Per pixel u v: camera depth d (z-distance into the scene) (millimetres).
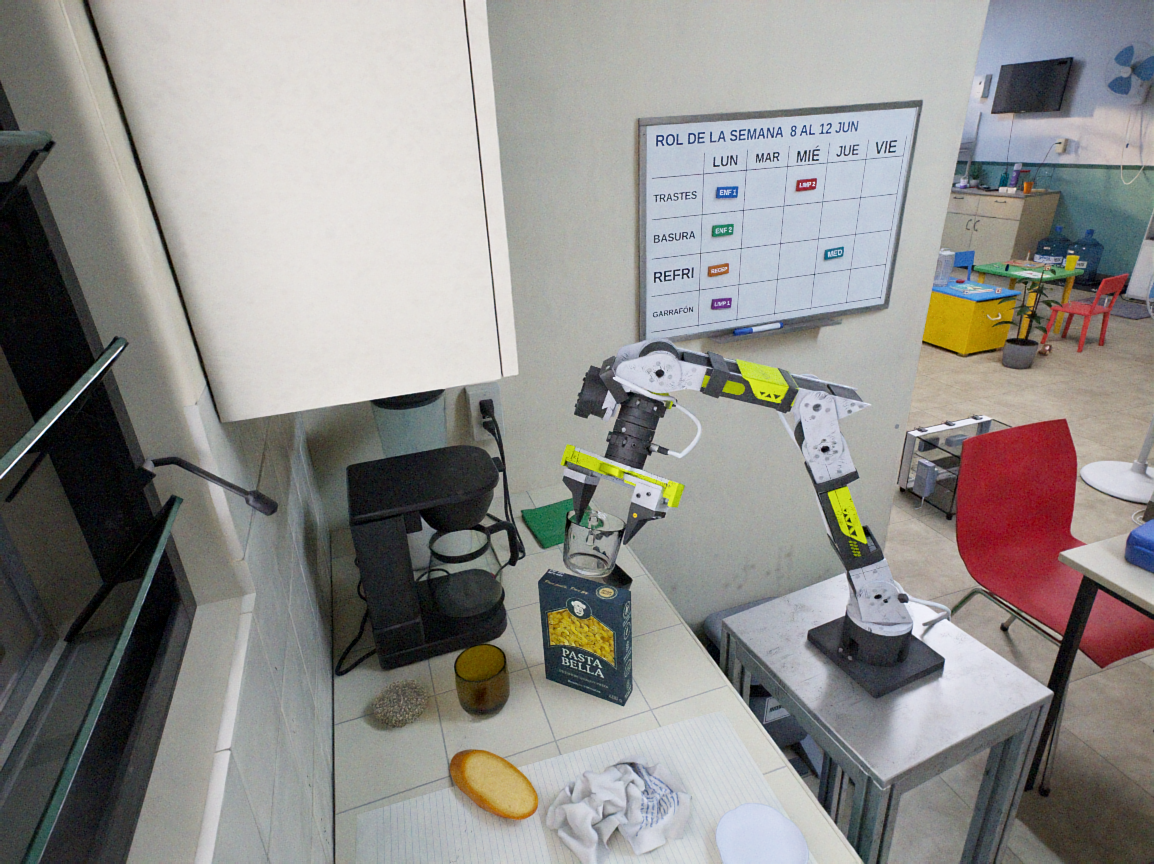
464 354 686
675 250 1492
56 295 481
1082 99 6394
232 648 591
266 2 527
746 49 1384
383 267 628
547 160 1338
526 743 962
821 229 1595
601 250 1447
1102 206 6378
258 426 845
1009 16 6903
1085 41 6299
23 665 554
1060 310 4915
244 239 583
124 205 507
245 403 635
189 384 569
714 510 1844
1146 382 4325
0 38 453
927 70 1538
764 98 1436
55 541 581
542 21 1241
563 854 817
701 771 909
